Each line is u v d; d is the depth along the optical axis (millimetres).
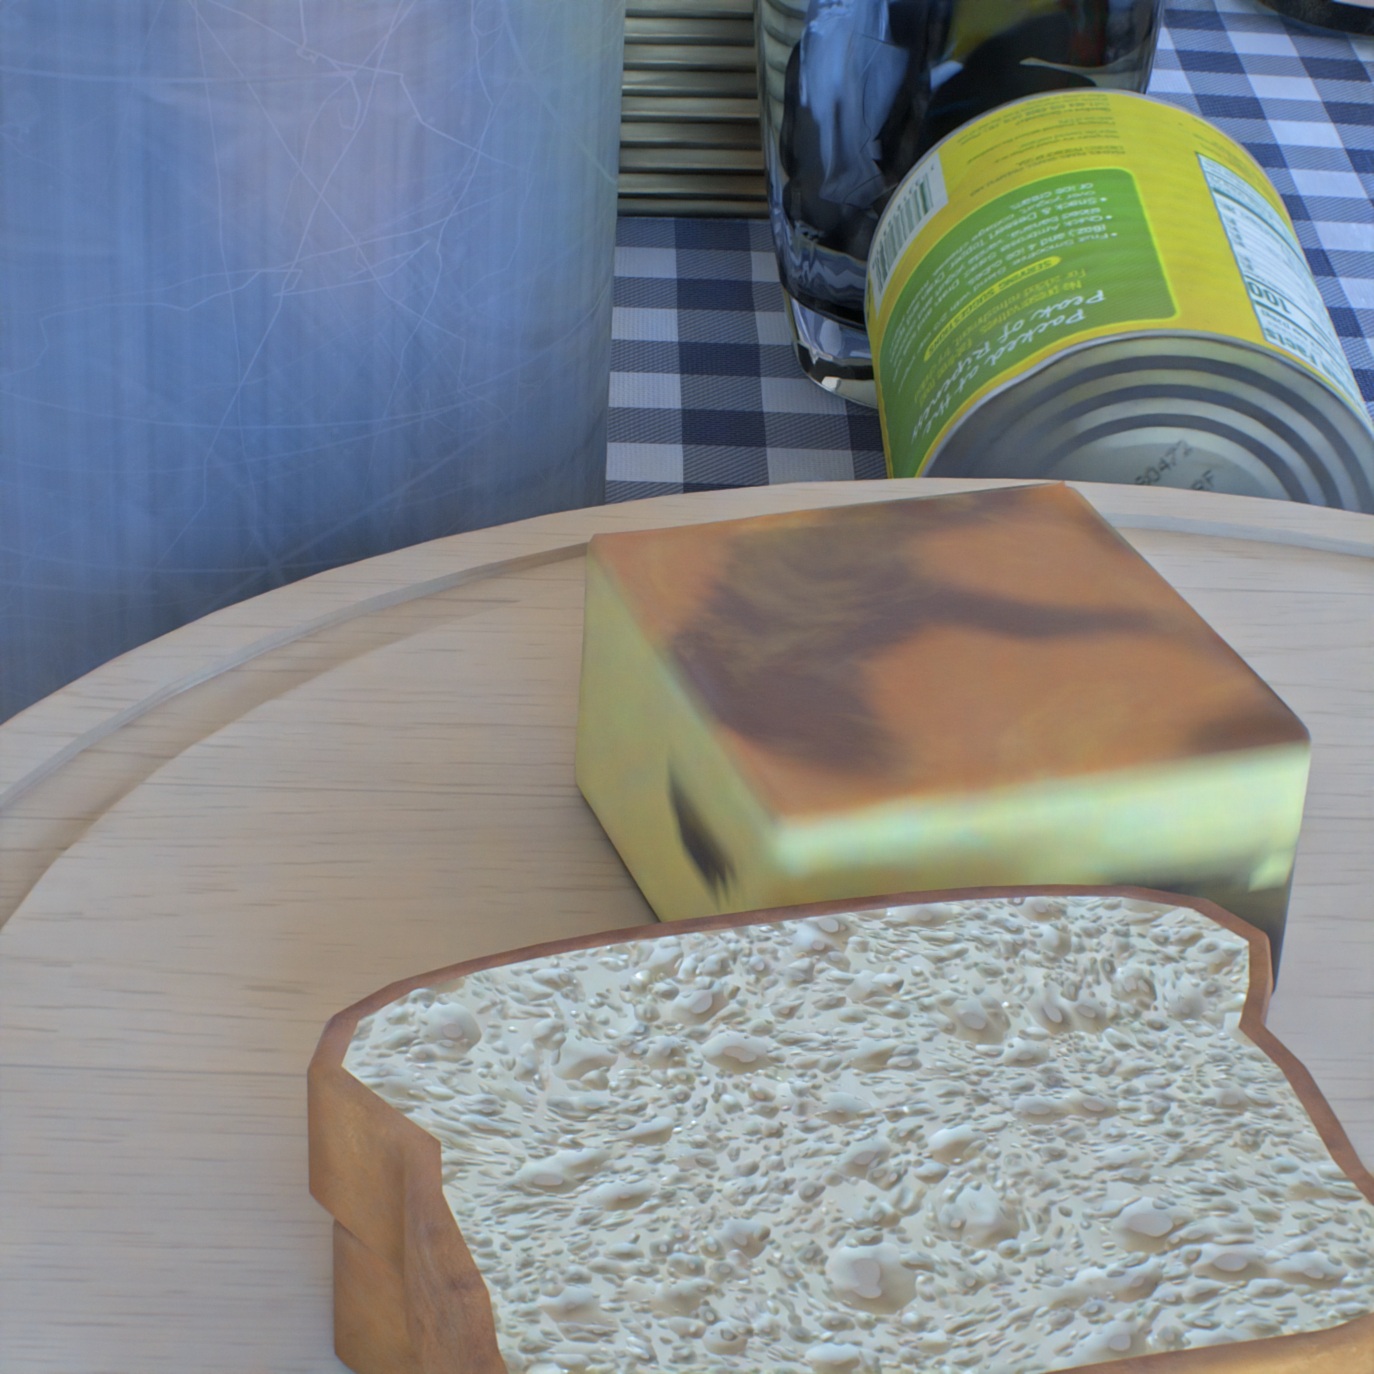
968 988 321
